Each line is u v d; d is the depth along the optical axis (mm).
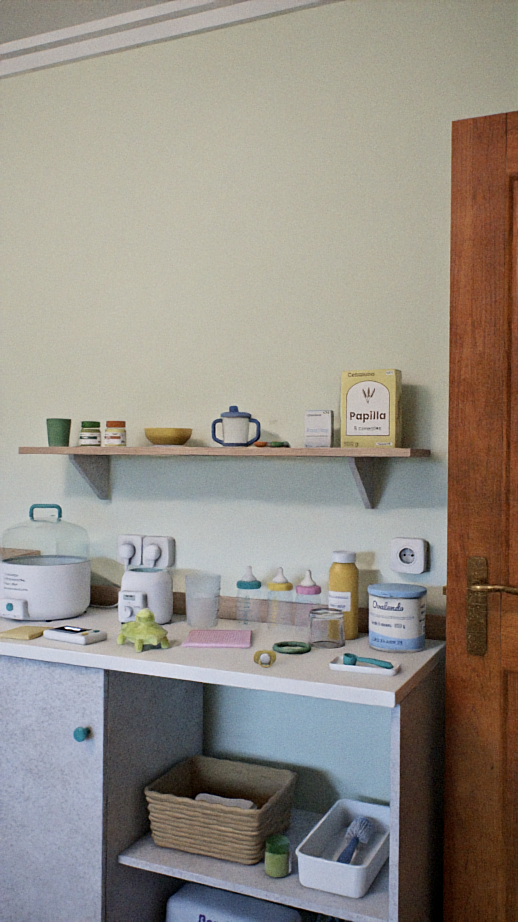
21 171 2539
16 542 2539
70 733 1851
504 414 1725
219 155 2257
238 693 2225
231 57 2244
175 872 1805
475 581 1730
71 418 2457
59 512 2238
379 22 2073
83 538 2437
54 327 2484
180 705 2125
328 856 1864
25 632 1954
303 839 1952
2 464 2564
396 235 2053
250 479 2214
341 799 2104
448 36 2002
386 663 1675
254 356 2211
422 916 1750
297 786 2154
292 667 1702
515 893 1717
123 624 1923
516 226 1725
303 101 2157
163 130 2331
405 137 2045
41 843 1883
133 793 1926
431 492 2014
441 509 2003
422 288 2025
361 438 1974
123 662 1768
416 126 2033
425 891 1773
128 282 2376
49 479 2489
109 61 2407
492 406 1733
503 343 1725
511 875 1722
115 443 2214
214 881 1766
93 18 2351
